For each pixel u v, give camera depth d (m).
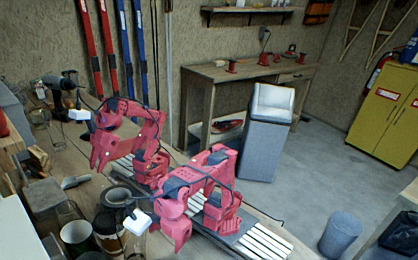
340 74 3.135
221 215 0.635
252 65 2.317
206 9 1.867
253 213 0.843
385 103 2.614
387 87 2.537
